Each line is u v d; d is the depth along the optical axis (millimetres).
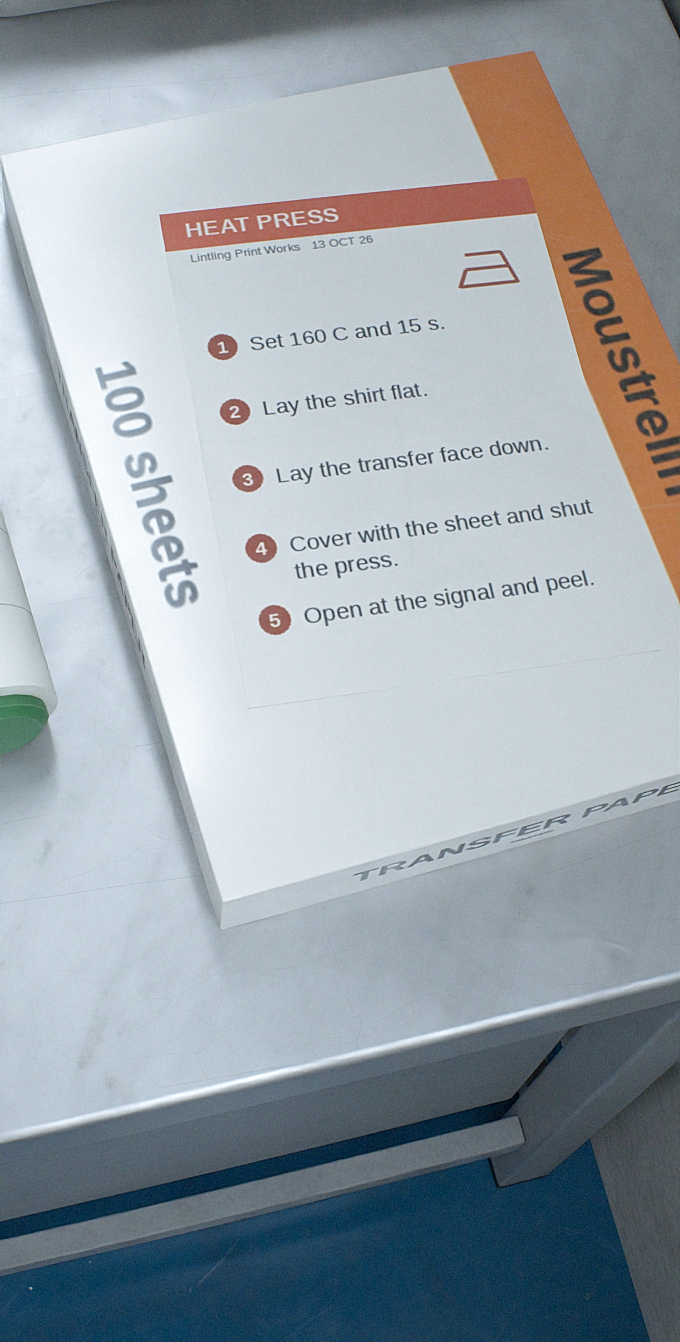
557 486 710
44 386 751
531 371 730
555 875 685
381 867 657
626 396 729
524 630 685
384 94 780
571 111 828
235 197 753
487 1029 663
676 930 680
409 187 762
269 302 733
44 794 683
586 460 715
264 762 658
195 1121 1078
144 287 733
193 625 677
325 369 723
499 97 784
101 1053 647
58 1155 1072
